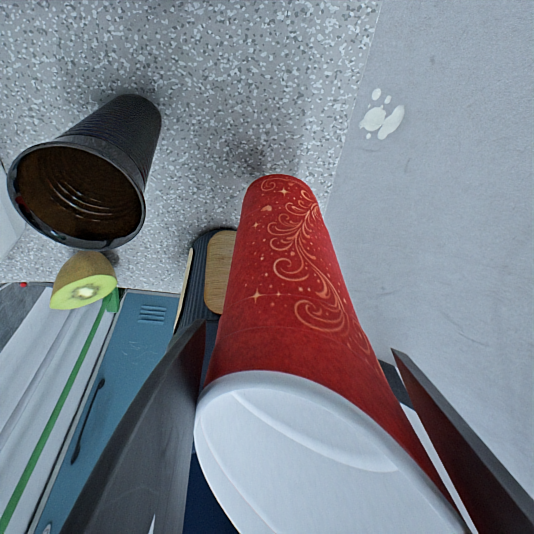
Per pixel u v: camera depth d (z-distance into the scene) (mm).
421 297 1626
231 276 150
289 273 131
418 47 1070
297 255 139
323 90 203
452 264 1506
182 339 109
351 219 1440
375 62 1105
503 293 1531
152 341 1440
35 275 314
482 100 1139
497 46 1055
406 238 1468
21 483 957
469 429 94
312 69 197
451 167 1275
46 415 1114
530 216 1341
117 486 69
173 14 188
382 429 96
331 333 111
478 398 1817
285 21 185
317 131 217
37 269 310
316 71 198
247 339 111
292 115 213
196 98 213
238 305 127
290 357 102
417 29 1044
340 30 186
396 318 1716
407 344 1780
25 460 1082
